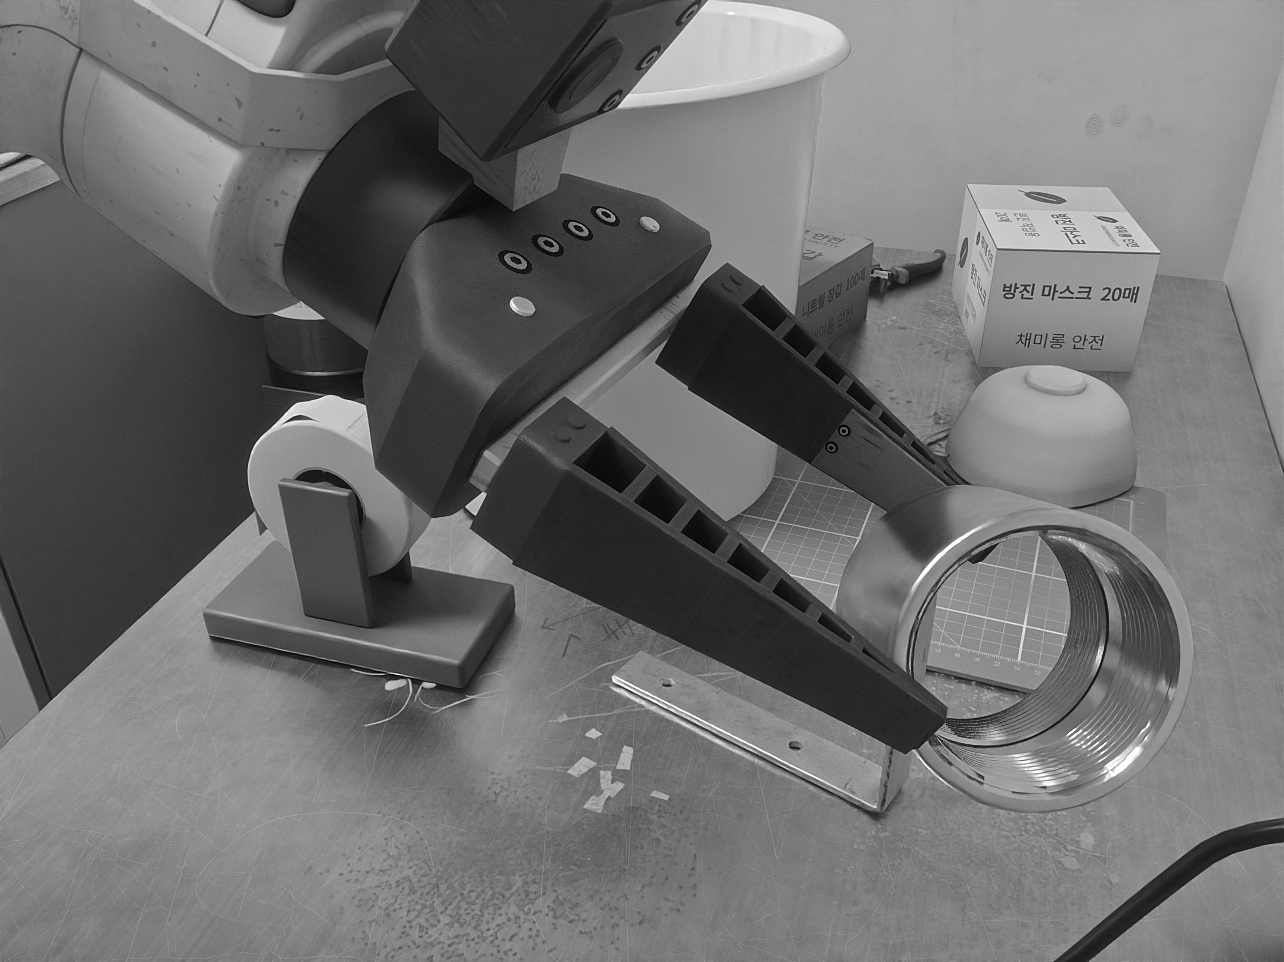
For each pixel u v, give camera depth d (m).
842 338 0.934
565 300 0.263
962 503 0.278
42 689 1.111
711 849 0.496
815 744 0.542
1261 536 0.694
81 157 0.274
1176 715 0.259
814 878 0.483
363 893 0.477
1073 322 0.864
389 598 0.616
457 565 0.671
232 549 0.685
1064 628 0.616
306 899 0.474
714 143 0.551
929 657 0.596
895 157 1.084
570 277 0.271
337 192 0.267
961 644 0.605
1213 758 0.540
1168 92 0.990
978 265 0.904
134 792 0.524
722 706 0.564
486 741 0.551
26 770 0.536
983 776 0.261
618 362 0.288
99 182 0.277
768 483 0.727
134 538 1.203
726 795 0.522
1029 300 0.858
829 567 0.663
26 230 1.007
